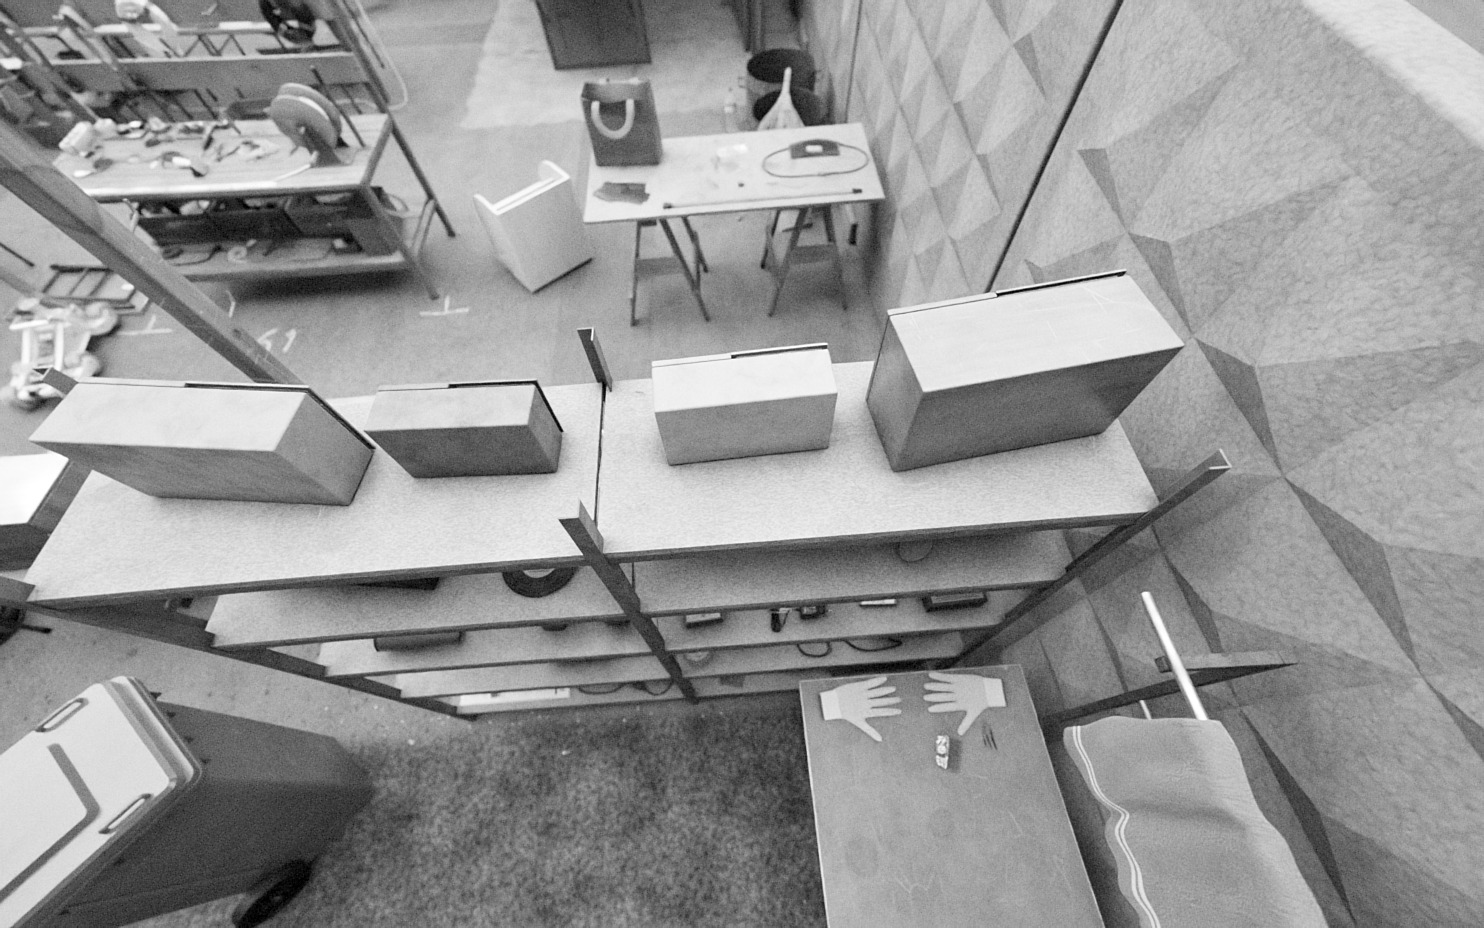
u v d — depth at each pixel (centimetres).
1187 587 108.5
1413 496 72.0
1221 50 96.1
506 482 98.6
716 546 91.8
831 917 132.7
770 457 98.8
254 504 98.6
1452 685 72.3
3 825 134.9
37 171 106.4
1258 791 99.0
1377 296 75.5
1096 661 139.5
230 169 290.3
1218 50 96.6
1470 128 67.5
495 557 91.7
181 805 145.9
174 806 142.2
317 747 209.2
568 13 450.0
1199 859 78.4
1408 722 76.7
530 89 470.5
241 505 98.6
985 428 88.8
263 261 328.9
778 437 94.1
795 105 364.7
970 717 151.8
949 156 200.7
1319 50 82.0
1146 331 80.8
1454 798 73.1
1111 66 120.9
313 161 277.3
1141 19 112.5
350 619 120.9
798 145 280.7
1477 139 66.9
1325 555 84.8
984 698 154.1
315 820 195.4
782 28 503.4
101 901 142.8
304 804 185.7
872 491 94.7
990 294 85.6
